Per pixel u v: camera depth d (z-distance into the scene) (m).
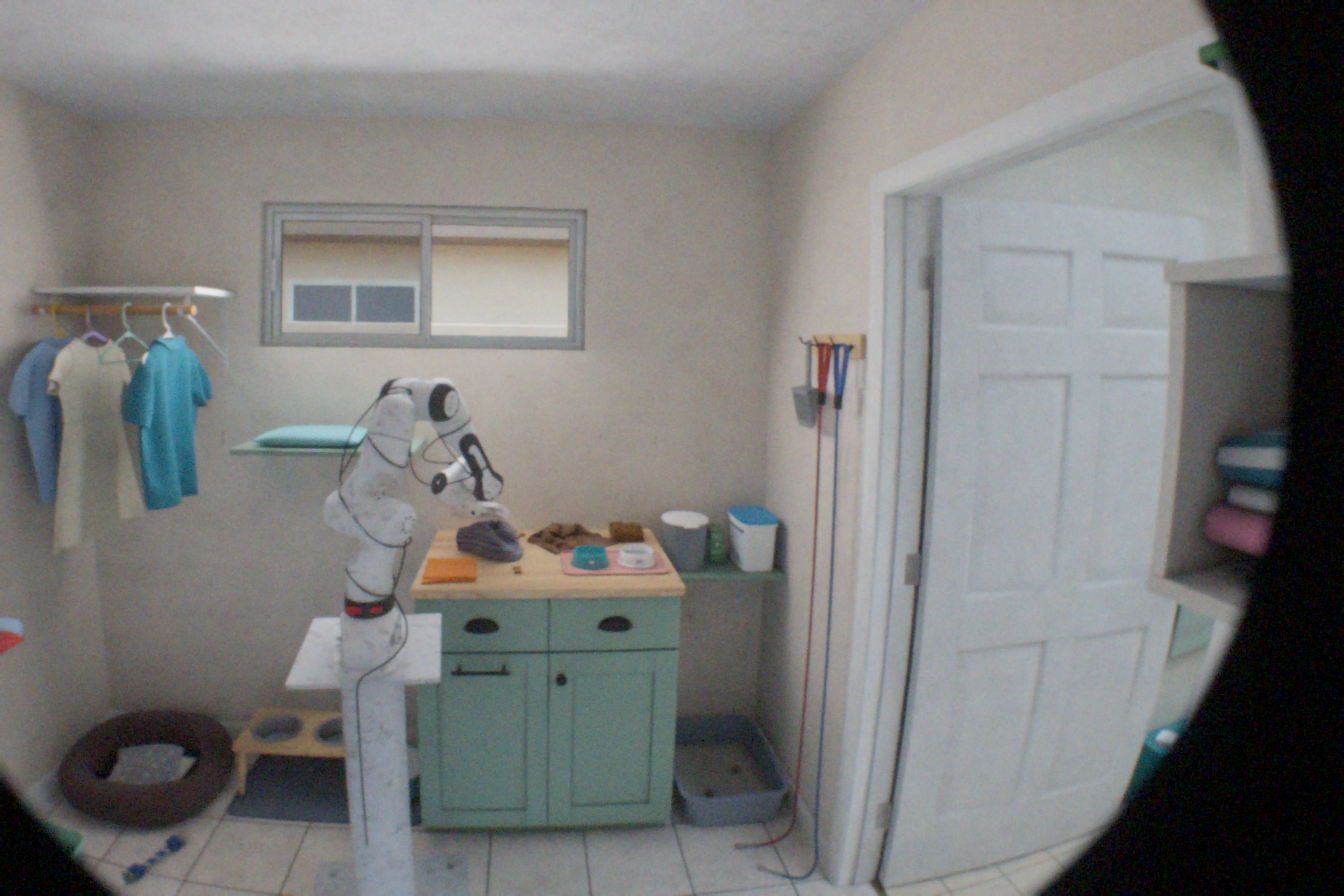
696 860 1.761
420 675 1.358
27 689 1.758
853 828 1.612
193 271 2.208
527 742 1.793
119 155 2.174
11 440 1.799
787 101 2.030
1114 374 1.561
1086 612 1.575
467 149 2.265
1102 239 1.547
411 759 2.100
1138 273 1.557
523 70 1.833
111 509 1.966
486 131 2.268
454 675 1.729
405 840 1.469
